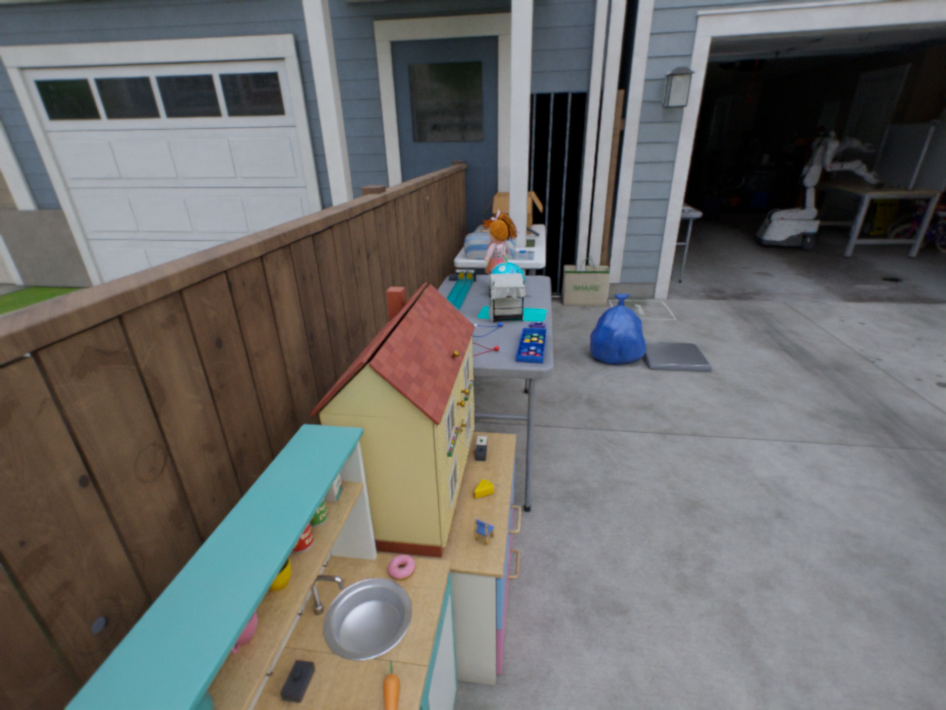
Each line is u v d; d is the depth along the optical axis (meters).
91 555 0.775
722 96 11.587
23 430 0.665
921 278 4.969
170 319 0.917
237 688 0.667
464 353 1.364
